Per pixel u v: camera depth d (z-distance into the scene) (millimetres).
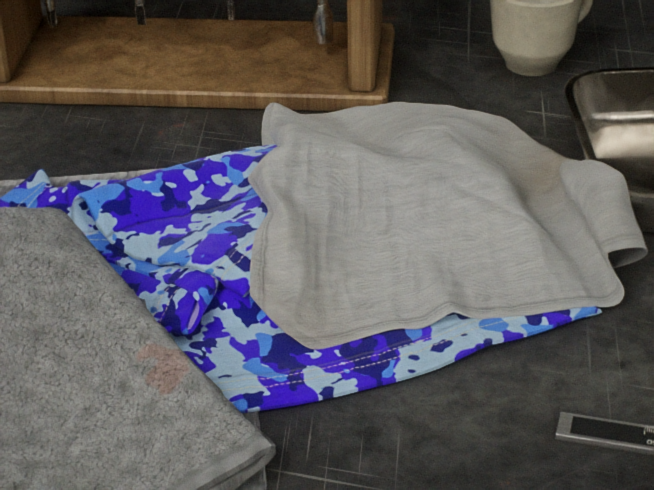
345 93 933
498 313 762
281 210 767
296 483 675
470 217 805
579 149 898
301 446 694
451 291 769
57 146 912
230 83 946
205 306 746
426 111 899
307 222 774
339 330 752
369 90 932
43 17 1025
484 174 813
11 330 717
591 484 671
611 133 908
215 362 732
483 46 1005
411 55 997
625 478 674
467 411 712
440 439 696
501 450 690
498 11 947
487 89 958
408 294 774
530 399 718
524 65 963
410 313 762
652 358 740
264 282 752
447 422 706
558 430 695
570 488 669
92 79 954
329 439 698
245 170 838
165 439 674
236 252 764
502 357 743
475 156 823
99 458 677
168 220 809
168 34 1001
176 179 828
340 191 793
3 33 934
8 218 738
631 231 768
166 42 992
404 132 855
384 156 807
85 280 719
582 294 773
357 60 921
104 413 691
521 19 937
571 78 903
